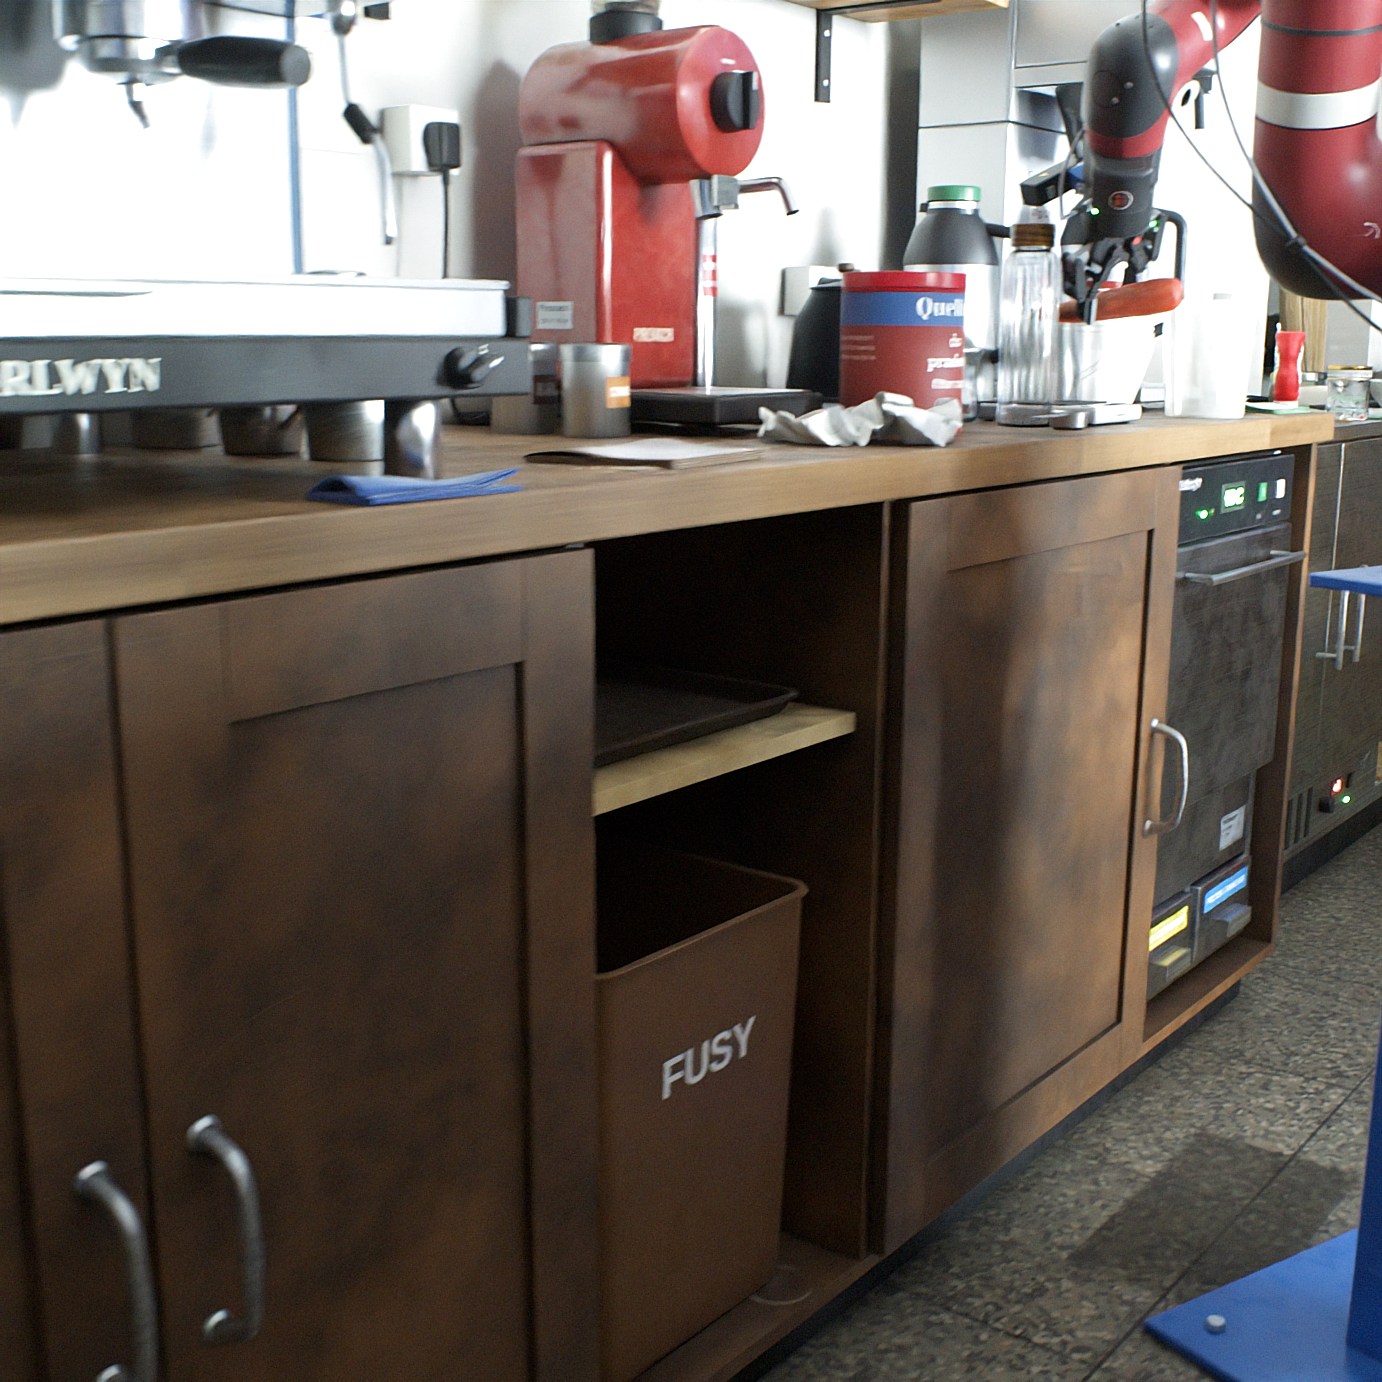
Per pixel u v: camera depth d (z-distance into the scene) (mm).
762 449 1522
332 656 1008
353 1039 1074
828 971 1635
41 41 1095
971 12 2369
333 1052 1062
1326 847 3250
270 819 998
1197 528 2137
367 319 1058
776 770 1634
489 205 1894
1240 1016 2526
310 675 997
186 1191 974
